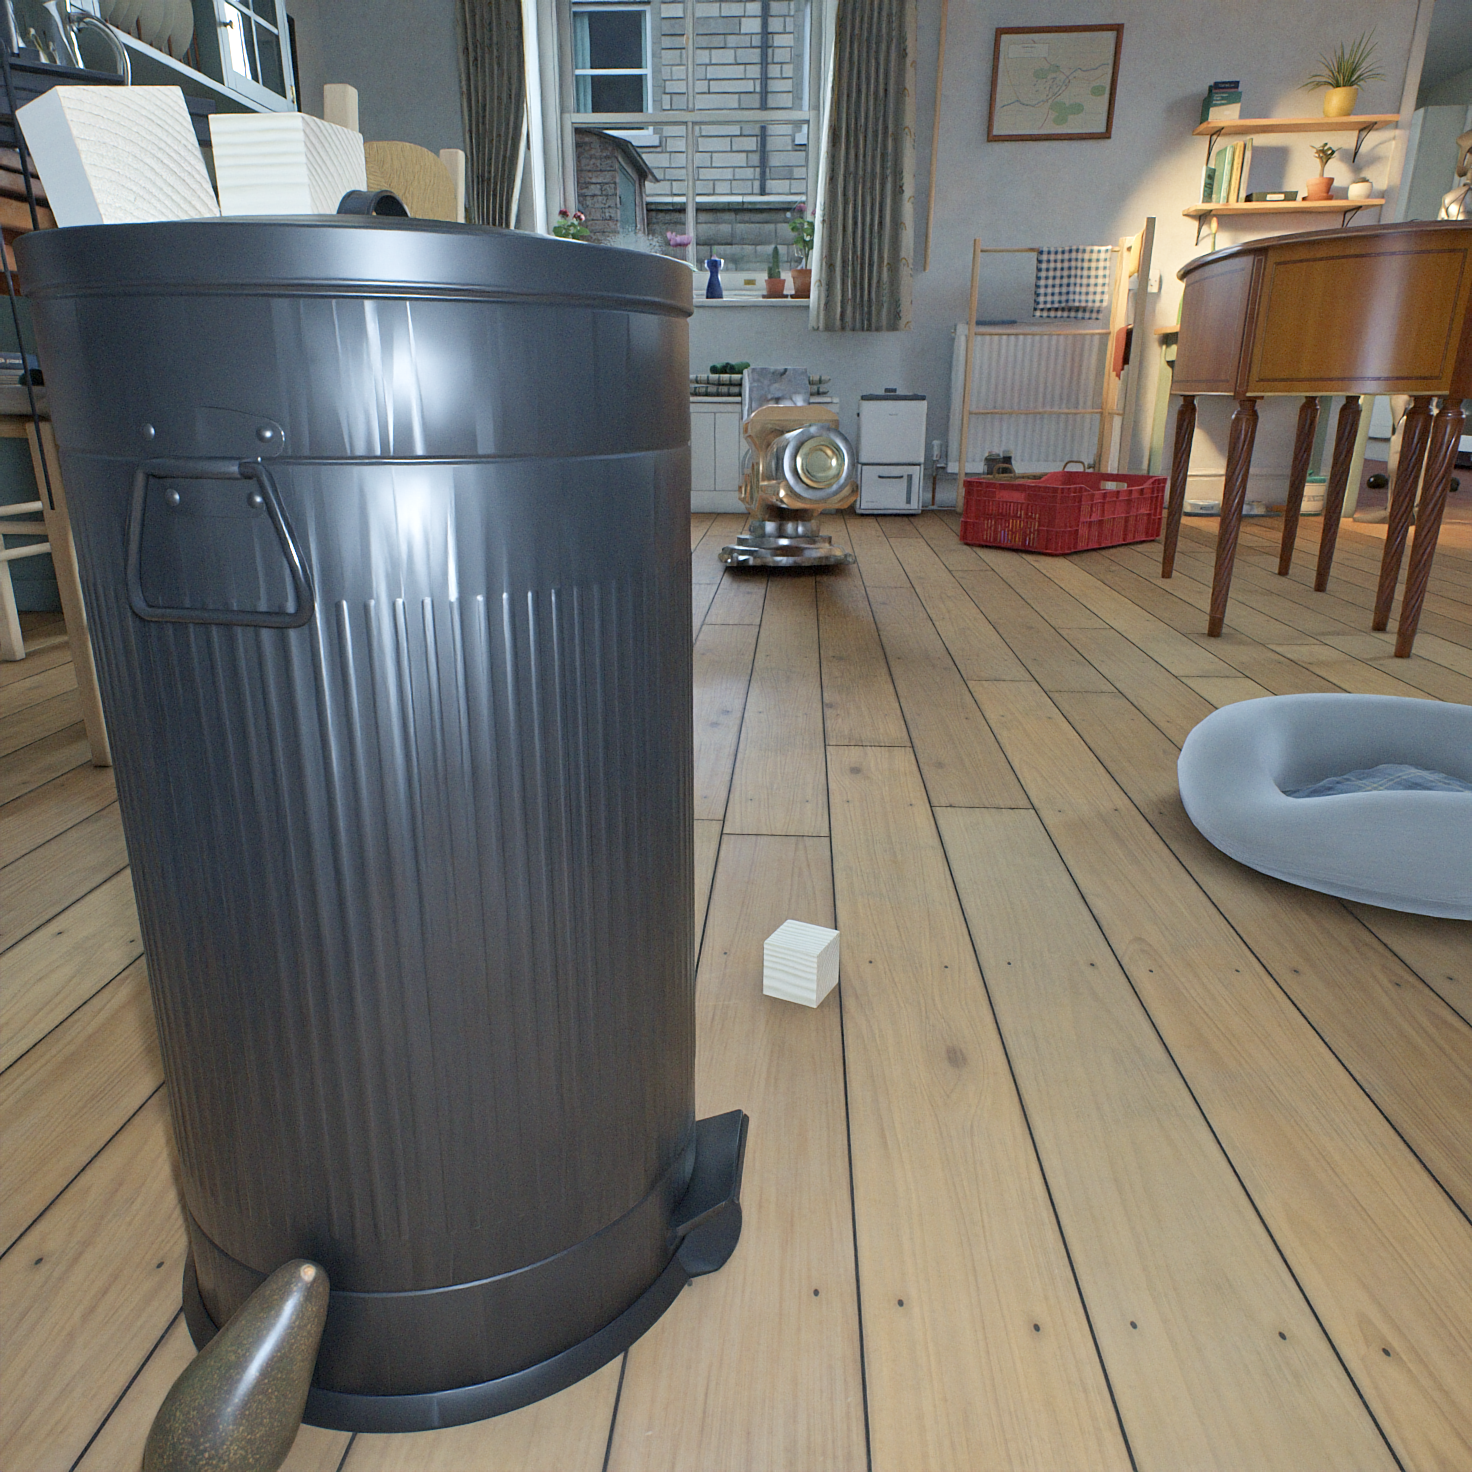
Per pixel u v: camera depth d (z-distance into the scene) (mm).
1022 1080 854
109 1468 556
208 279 416
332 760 472
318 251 413
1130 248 4310
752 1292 656
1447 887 1071
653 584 534
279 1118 532
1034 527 3524
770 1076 858
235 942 508
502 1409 579
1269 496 4835
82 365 452
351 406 432
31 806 1407
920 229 4629
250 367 426
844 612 2620
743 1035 911
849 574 3151
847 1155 771
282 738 471
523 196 4675
